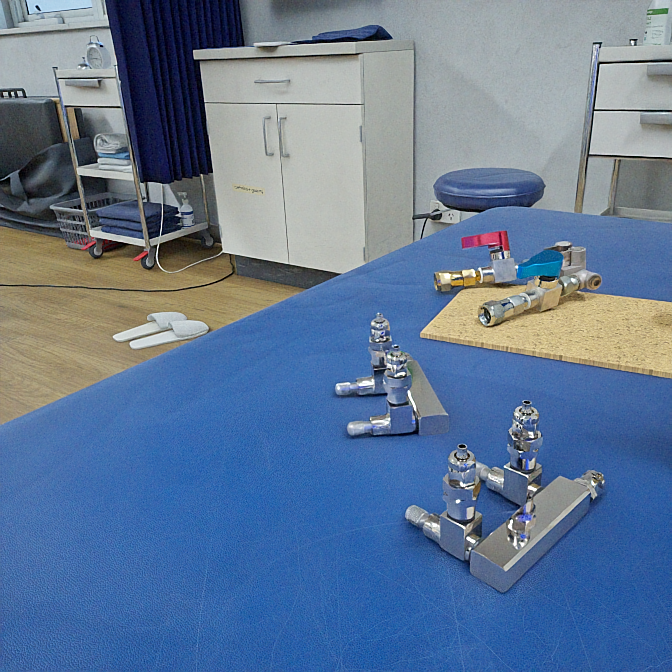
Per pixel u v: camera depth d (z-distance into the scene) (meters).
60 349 2.180
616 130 1.638
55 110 3.253
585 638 0.246
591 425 0.379
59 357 2.121
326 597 0.270
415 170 2.493
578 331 0.491
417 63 2.334
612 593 0.265
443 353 0.476
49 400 1.856
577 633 0.249
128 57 2.333
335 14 2.448
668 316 0.509
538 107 2.151
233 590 0.276
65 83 2.765
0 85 3.851
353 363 0.468
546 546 0.284
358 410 0.406
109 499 0.337
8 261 3.170
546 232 0.766
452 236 0.770
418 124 2.417
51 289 2.755
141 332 2.260
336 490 0.333
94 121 3.480
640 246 0.699
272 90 2.278
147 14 2.263
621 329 0.491
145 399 0.436
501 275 0.576
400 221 2.464
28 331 2.337
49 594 0.280
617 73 1.591
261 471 0.351
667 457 0.348
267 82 2.230
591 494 0.308
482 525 0.305
